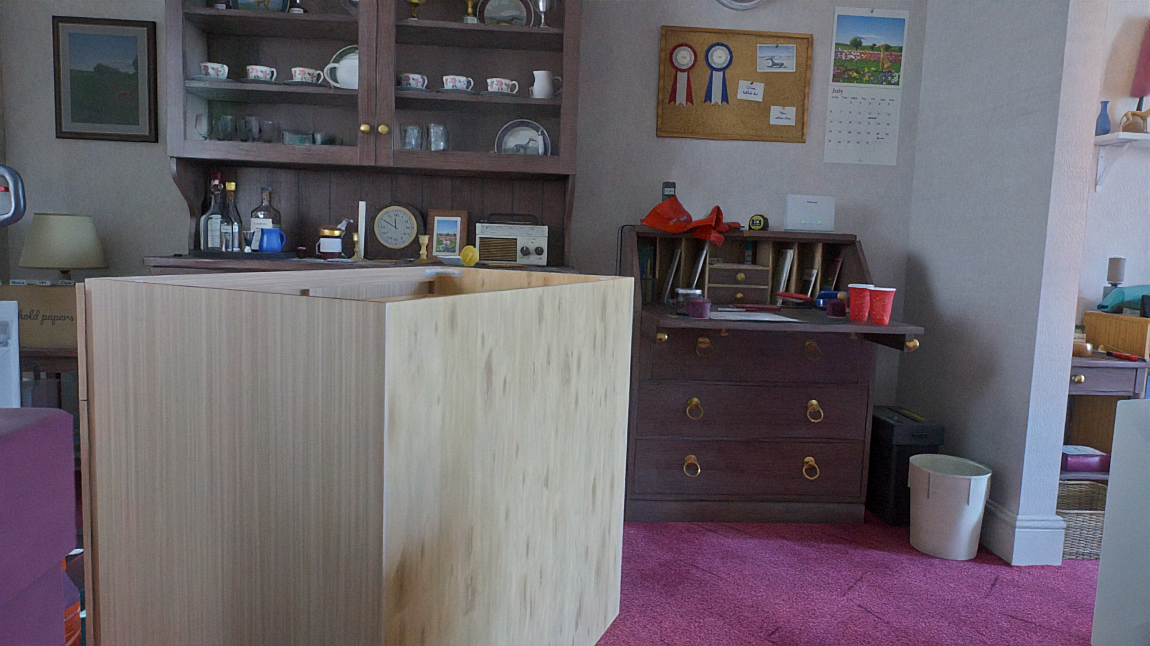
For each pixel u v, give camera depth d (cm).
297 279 156.6
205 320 107.1
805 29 291.4
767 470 258.3
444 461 109.8
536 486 140.5
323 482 100.6
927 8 293.7
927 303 287.2
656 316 227.6
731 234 268.7
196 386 108.8
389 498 98.0
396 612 101.3
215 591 110.5
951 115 274.8
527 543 138.6
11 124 275.3
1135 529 105.4
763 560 229.3
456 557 115.0
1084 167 221.8
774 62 290.8
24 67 273.6
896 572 224.3
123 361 114.7
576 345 153.7
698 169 294.1
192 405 109.4
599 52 287.0
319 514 101.3
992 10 252.4
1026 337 230.5
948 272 273.7
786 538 247.3
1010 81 241.9
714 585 211.3
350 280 172.0
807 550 238.1
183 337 109.1
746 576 217.8
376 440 96.5
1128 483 106.4
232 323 105.0
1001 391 241.7
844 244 280.8
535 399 137.3
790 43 290.6
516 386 129.7
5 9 271.2
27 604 20.8
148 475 114.4
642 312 248.4
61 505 21.8
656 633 184.2
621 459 186.4
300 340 100.3
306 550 102.8
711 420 255.1
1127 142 290.5
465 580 118.1
